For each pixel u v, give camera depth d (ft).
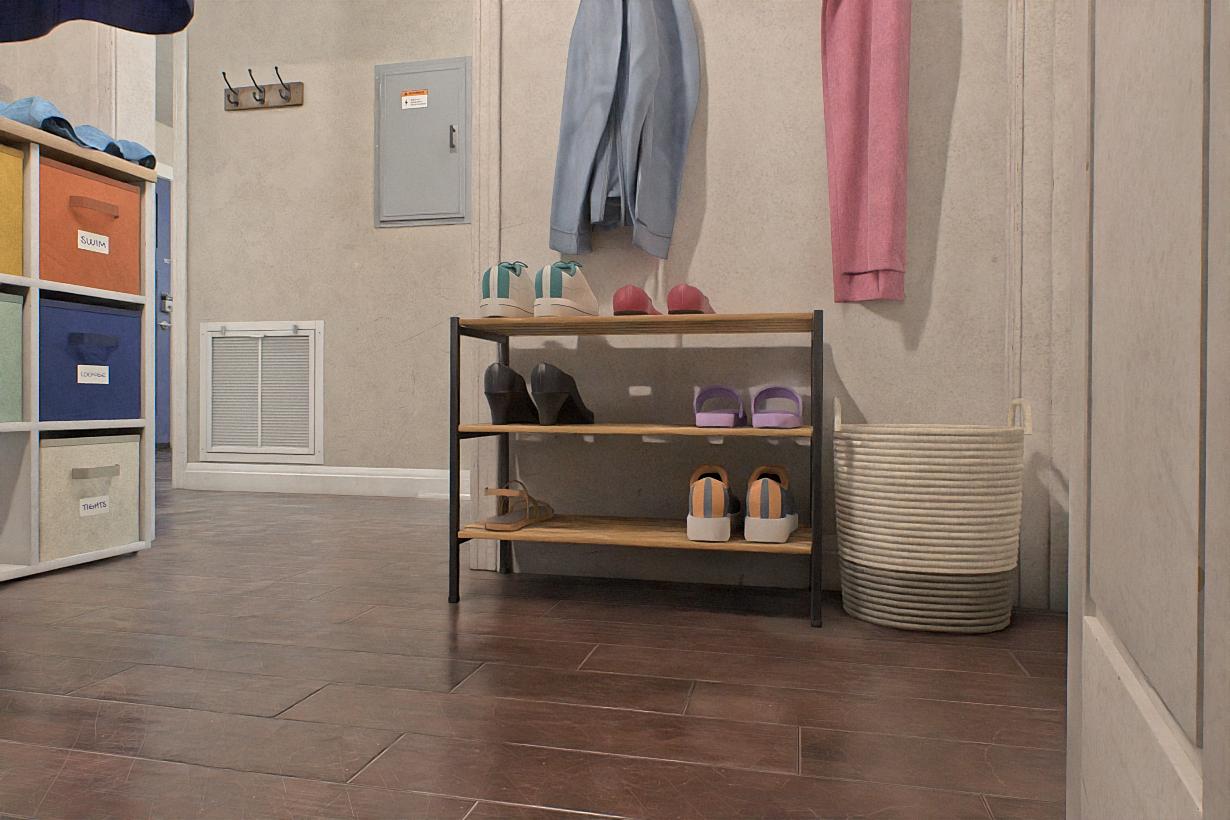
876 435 4.461
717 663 3.857
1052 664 3.870
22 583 5.433
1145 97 1.292
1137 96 1.349
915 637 4.302
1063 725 3.139
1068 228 4.833
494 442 5.895
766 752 2.882
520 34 5.888
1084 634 1.814
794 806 2.499
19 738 2.965
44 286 5.614
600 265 5.761
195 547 6.779
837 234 5.292
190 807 2.472
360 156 10.535
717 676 3.675
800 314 4.497
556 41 5.826
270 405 10.854
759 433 4.551
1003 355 5.163
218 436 11.024
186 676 3.635
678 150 5.518
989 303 5.181
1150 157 1.255
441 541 7.131
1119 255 1.487
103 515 6.146
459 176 10.181
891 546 4.428
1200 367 0.998
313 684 3.543
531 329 5.257
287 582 5.506
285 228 10.791
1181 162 1.081
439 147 10.247
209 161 11.052
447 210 10.227
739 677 3.663
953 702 3.373
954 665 3.847
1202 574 0.997
